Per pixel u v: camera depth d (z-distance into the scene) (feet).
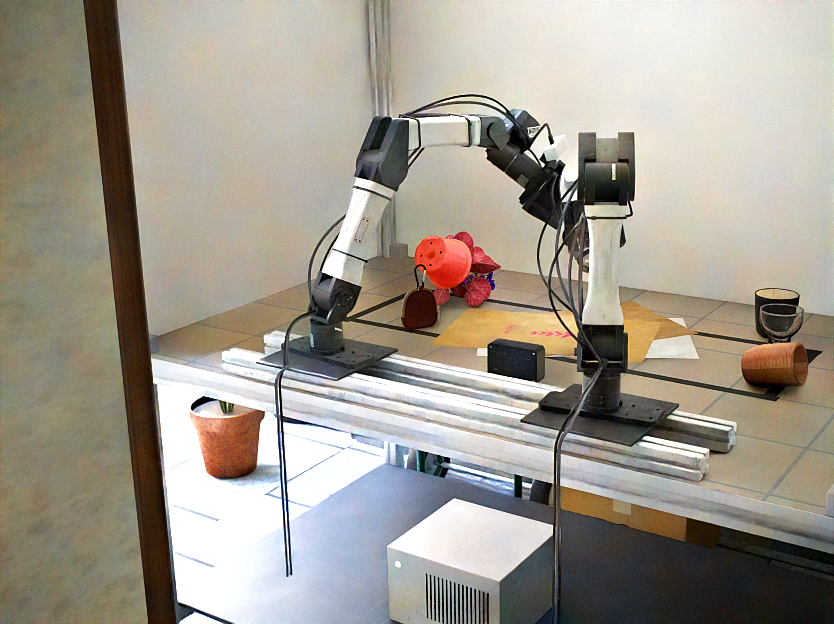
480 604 7.708
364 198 7.044
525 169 7.573
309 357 7.185
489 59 9.293
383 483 10.398
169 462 12.829
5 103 1.126
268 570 8.941
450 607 7.866
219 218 8.538
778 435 6.220
